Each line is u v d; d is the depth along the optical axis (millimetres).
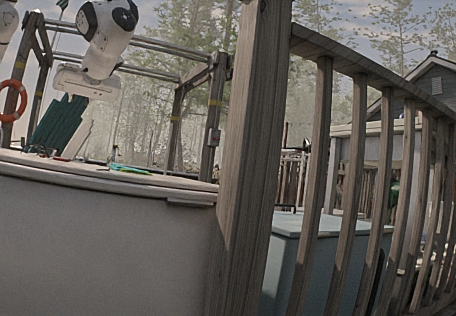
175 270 644
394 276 832
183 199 641
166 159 4775
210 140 4534
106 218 588
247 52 620
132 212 612
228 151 629
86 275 561
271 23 617
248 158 581
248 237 576
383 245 978
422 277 941
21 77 3528
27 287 500
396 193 3188
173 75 6341
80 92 799
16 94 3485
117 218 598
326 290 855
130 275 601
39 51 4992
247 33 633
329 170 1555
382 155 821
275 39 619
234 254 562
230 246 563
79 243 560
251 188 582
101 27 657
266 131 600
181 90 6678
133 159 33114
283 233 821
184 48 4791
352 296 909
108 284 579
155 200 634
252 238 579
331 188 1522
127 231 605
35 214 524
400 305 876
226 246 573
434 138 1175
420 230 899
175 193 640
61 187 552
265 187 595
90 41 693
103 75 746
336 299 714
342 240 740
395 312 885
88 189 580
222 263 576
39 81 5304
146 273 616
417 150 1084
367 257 797
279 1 630
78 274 553
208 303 601
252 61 597
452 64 7299
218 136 4589
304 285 667
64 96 1277
